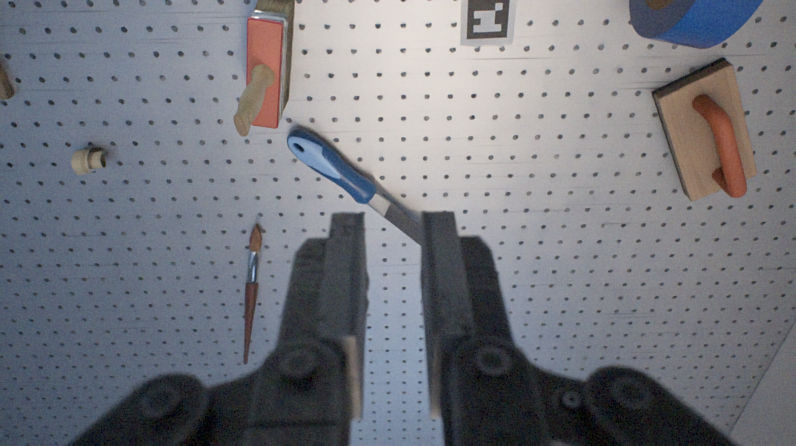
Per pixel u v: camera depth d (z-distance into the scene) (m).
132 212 0.681
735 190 0.587
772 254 0.731
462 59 0.573
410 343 0.825
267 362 0.083
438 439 0.971
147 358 0.839
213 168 0.646
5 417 0.921
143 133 0.619
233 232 0.701
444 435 0.091
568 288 0.763
